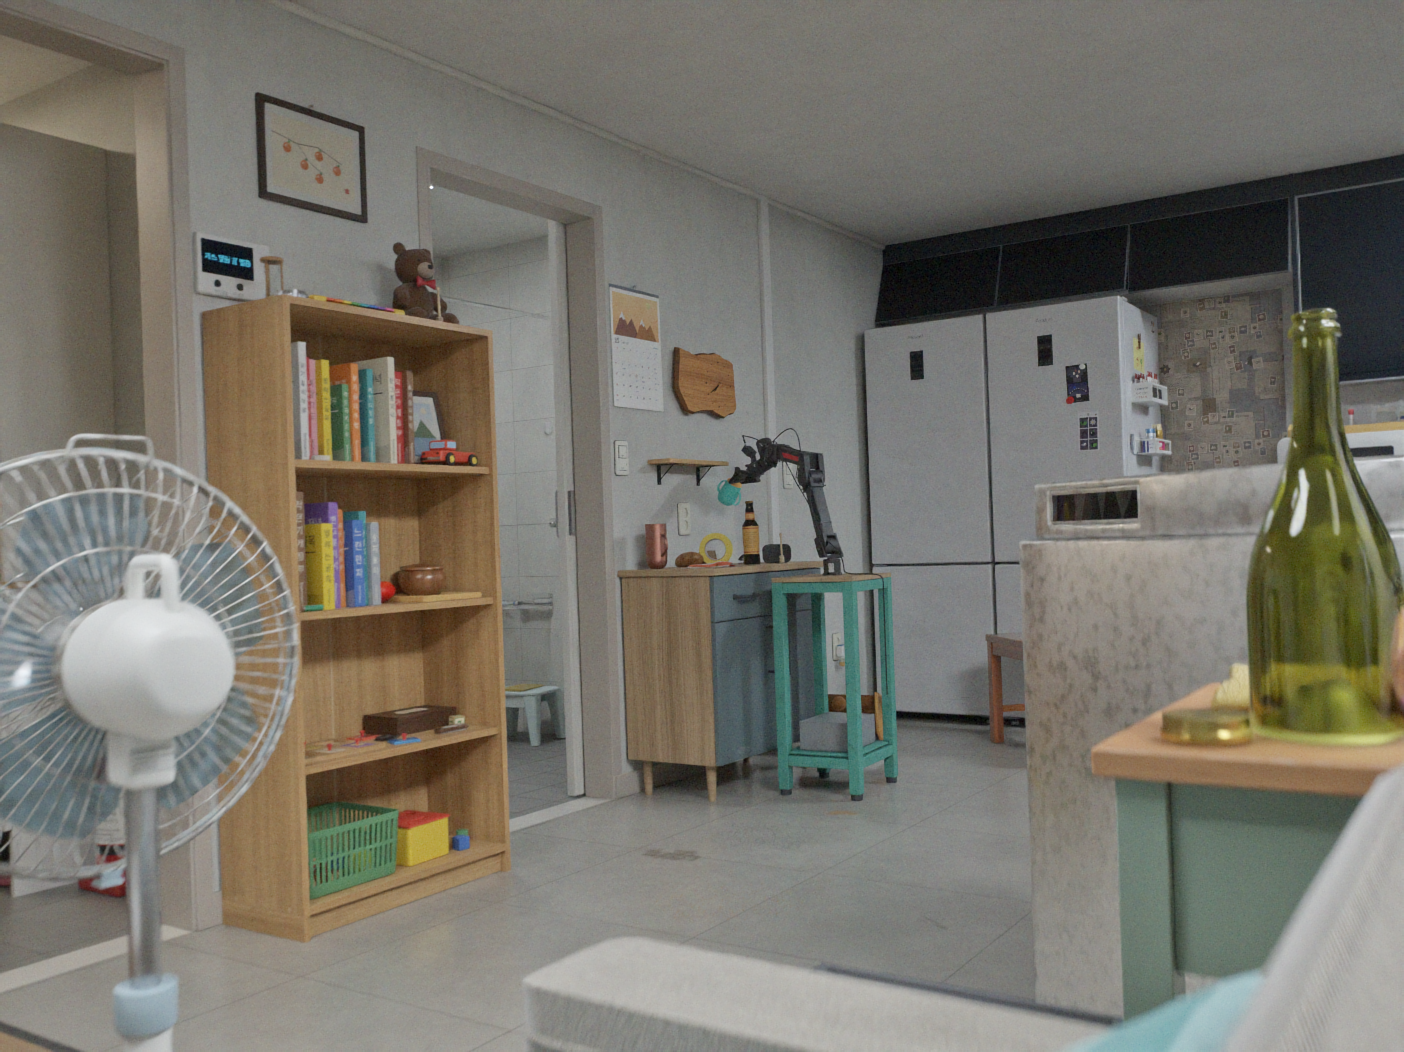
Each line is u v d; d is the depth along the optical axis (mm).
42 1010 2487
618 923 2924
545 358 5870
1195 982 1713
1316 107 4411
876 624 5973
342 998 2496
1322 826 770
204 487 1281
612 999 868
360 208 3465
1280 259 5213
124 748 1114
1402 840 371
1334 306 5160
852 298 6010
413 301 3404
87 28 2814
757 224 5283
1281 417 5592
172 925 3019
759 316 5273
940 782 4434
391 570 3504
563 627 4395
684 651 4249
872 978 1247
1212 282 5367
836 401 5837
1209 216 5419
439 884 3241
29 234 3424
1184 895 816
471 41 3579
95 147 3591
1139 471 5505
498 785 3434
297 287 3290
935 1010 833
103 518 3576
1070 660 1923
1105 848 1861
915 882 3179
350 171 3439
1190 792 813
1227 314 5711
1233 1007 547
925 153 4788
